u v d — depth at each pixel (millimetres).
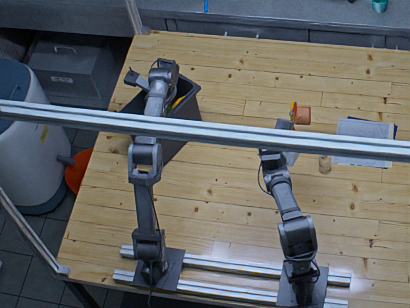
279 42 2733
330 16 2797
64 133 3327
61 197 3304
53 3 2917
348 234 2231
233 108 2551
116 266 2186
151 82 2162
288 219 1770
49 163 3142
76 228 2272
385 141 1349
